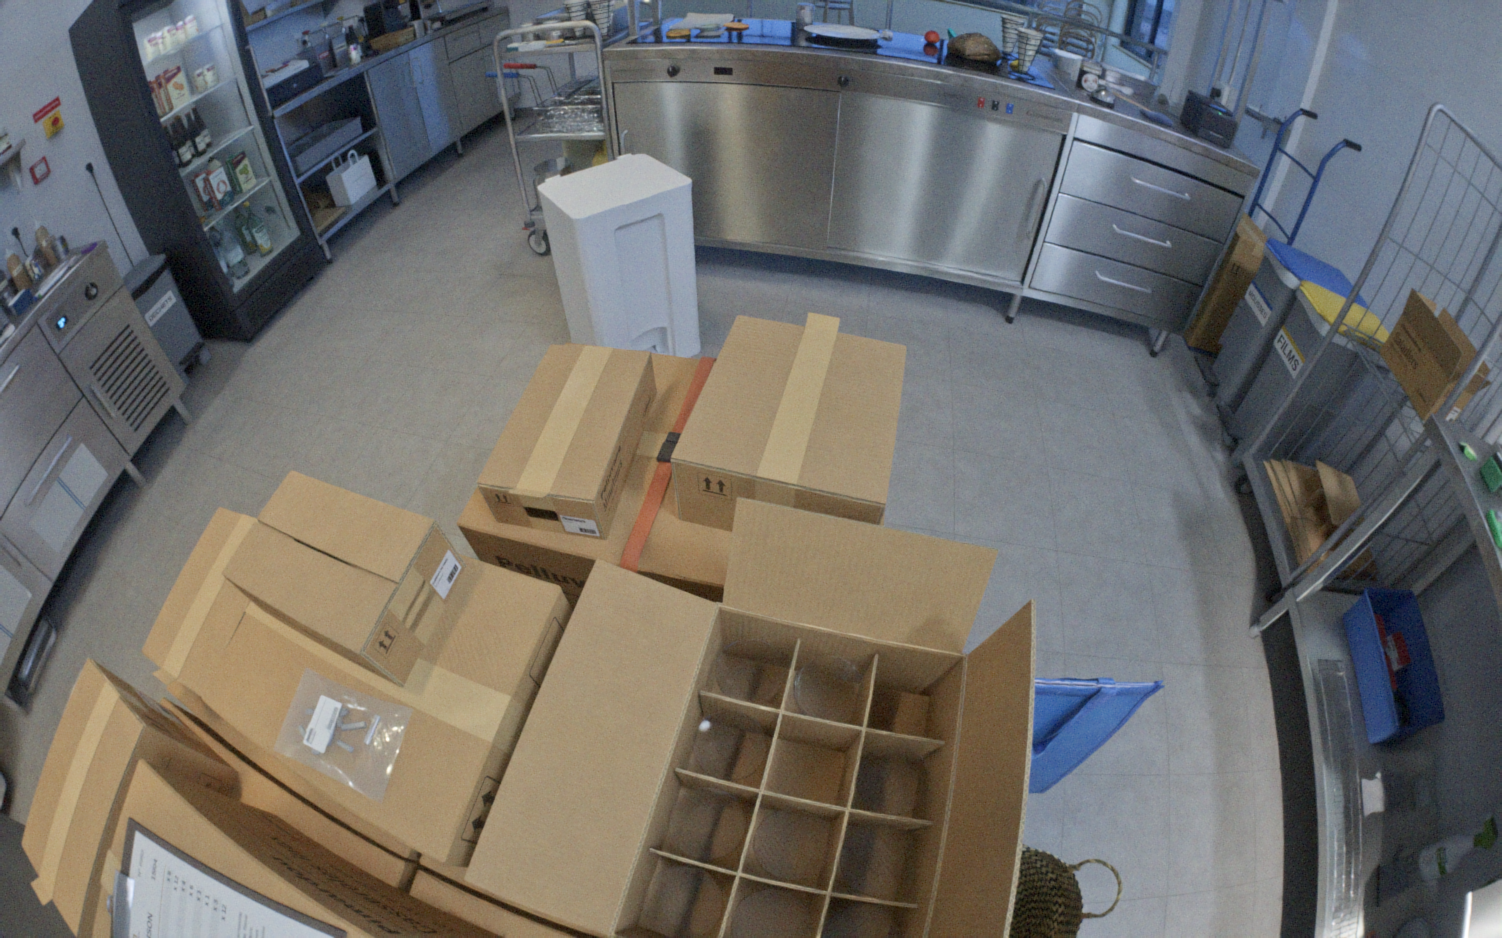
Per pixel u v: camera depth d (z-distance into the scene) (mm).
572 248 1492
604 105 1799
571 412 825
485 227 2625
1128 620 1303
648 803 489
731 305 2133
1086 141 1879
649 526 805
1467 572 737
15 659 846
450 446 1697
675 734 535
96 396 1260
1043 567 1419
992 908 331
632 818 477
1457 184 703
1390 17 741
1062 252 1774
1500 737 430
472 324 2098
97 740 382
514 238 2528
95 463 1281
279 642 515
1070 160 1530
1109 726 827
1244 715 1086
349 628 448
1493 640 570
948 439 1708
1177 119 1483
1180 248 1604
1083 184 1573
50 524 1073
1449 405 619
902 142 1675
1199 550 1424
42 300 932
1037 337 2043
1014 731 422
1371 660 842
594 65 3473
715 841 578
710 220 2029
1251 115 1749
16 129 764
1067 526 1499
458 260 2427
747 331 878
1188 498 1549
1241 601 1302
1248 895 778
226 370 2008
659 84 1669
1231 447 1690
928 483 1603
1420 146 591
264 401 1861
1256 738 1038
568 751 499
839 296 2174
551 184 1530
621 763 505
